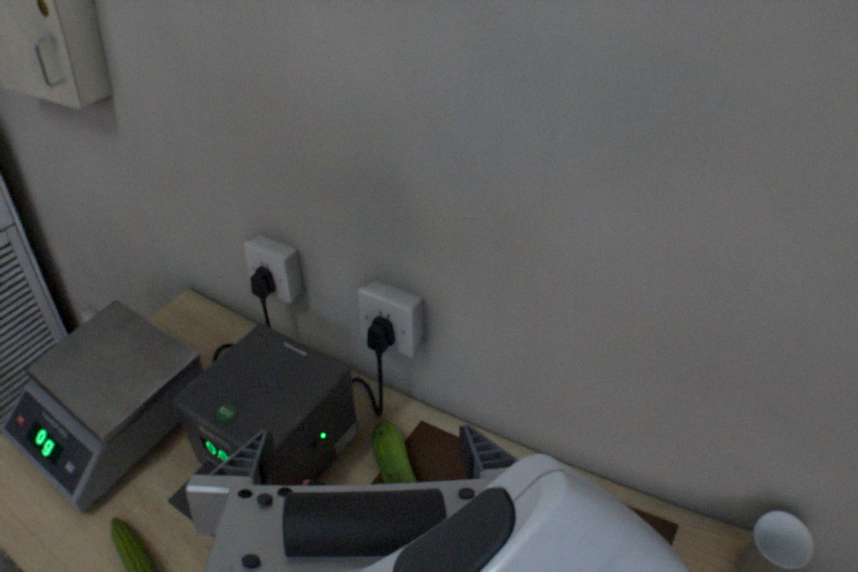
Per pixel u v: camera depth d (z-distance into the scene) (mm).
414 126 683
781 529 677
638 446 772
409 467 815
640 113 542
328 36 672
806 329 558
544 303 726
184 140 918
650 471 785
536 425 850
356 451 869
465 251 745
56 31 833
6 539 690
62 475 721
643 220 601
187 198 999
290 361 805
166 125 924
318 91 725
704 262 588
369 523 176
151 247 1167
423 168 709
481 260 740
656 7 477
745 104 482
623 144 569
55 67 891
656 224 595
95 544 697
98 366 825
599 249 647
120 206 1156
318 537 173
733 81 477
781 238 527
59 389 780
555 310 723
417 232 768
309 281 937
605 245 640
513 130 623
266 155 835
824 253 508
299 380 779
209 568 161
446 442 887
